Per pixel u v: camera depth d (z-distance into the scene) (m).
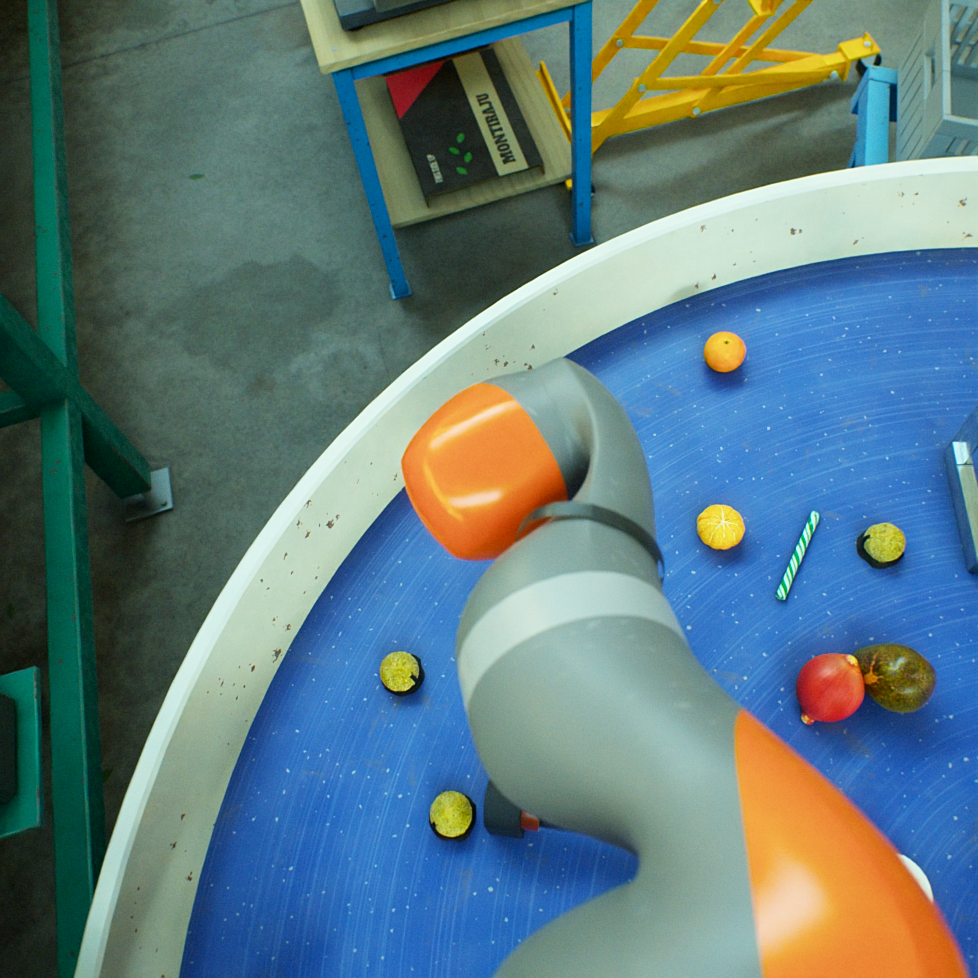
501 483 0.607
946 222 1.309
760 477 1.193
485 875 1.002
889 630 1.078
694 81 2.424
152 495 2.225
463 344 1.208
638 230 1.261
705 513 1.136
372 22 1.815
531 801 0.474
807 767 0.407
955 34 1.552
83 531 1.691
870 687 1.001
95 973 0.891
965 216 1.300
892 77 1.634
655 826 0.400
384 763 1.072
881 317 1.289
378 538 1.214
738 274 1.345
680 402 1.261
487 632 0.503
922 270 1.320
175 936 0.998
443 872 1.008
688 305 1.338
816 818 0.372
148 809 0.972
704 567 1.142
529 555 0.520
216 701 1.061
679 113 2.583
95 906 0.919
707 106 2.584
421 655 1.130
